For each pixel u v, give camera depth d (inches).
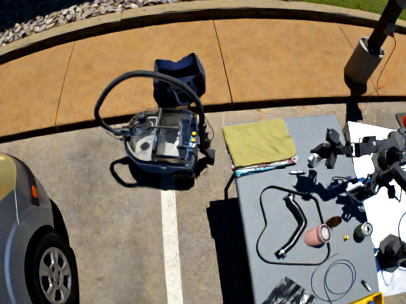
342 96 85.08
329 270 37.83
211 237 68.55
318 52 93.51
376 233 43.93
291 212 42.38
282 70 88.38
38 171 75.62
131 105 81.54
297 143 47.86
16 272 36.57
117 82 46.64
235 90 84.06
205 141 68.74
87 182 74.54
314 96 84.15
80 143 80.10
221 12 98.35
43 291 44.04
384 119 85.53
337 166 45.90
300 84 85.88
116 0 99.38
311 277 37.50
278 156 45.49
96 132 81.81
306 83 86.18
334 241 39.97
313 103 86.92
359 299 34.64
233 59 90.06
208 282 63.29
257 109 85.63
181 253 66.60
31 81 87.66
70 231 67.92
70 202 71.69
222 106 83.34
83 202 71.86
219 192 73.93
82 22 94.52
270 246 40.01
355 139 53.01
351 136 53.32
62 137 81.04
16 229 41.08
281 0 101.49
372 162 50.64
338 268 37.88
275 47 93.50
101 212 70.81
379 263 41.01
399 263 40.38
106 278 62.75
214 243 67.86
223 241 68.09
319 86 85.84
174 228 69.49
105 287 61.61
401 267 40.25
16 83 87.74
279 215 42.19
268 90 84.33
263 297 36.40
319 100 85.72
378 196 47.29
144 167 69.64
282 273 38.03
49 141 80.38
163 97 81.22
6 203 41.04
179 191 73.95
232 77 86.41
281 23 100.50
